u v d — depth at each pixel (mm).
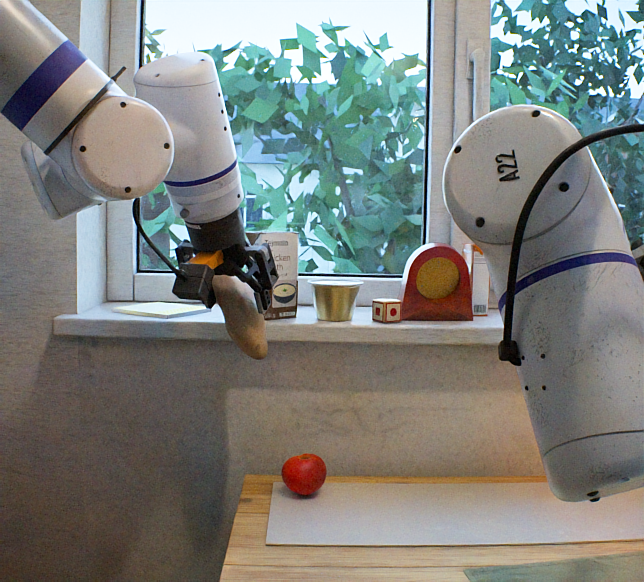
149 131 703
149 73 853
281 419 1184
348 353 1175
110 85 700
